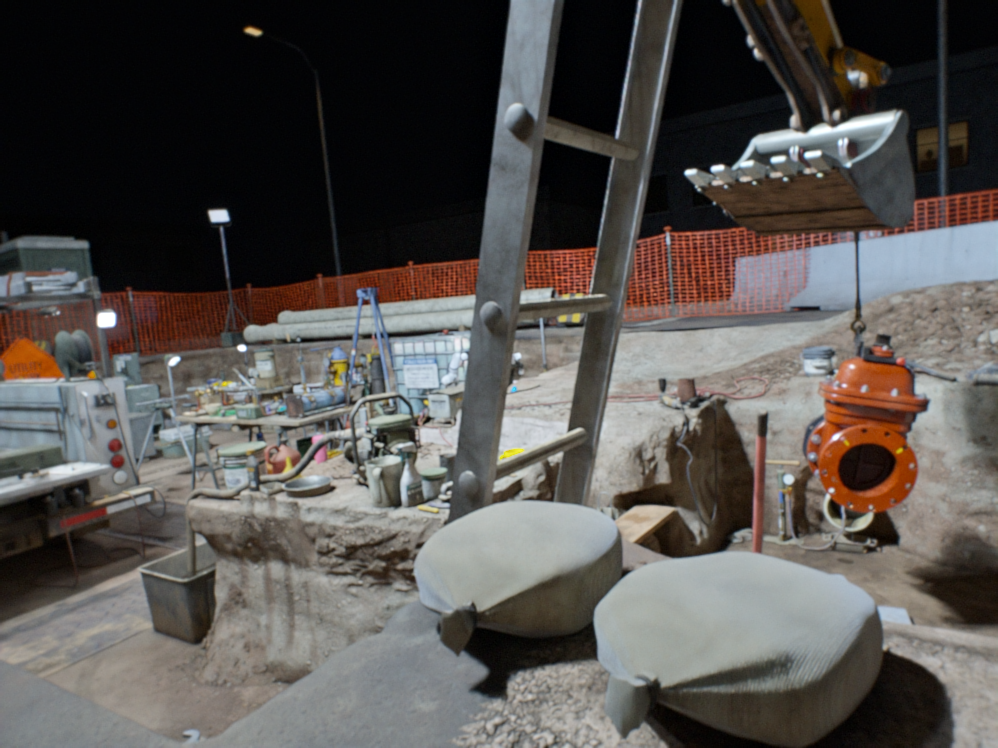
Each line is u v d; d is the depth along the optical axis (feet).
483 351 3.636
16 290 15.223
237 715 10.013
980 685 2.408
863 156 8.046
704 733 2.103
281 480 11.134
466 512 3.887
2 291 15.595
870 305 19.412
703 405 14.276
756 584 2.375
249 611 11.313
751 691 1.923
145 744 2.354
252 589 11.264
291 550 10.483
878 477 10.228
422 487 9.422
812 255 28.296
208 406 22.693
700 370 20.245
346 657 2.779
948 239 22.212
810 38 8.264
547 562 2.695
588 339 4.798
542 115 3.250
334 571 10.025
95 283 16.820
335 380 29.757
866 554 13.785
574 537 2.901
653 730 2.128
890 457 10.112
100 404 16.678
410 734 2.237
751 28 8.348
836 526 14.921
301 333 40.181
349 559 9.766
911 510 13.548
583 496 5.019
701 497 14.470
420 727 2.268
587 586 2.677
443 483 9.623
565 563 2.688
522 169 3.319
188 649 12.205
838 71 8.648
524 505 3.386
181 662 11.765
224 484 24.676
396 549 9.110
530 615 2.602
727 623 2.074
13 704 2.699
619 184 4.483
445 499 9.205
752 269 32.190
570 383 19.525
